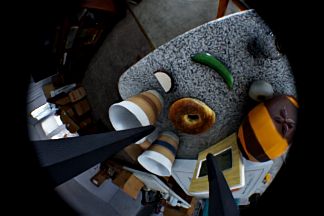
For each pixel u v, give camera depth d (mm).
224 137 226
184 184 370
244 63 133
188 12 685
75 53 1032
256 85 119
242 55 128
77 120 2520
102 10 616
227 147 195
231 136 208
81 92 2184
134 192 1225
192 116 240
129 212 3226
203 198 520
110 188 4624
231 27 111
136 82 260
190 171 290
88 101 2458
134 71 246
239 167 126
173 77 213
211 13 602
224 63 146
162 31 903
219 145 228
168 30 875
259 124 104
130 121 233
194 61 177
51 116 3183
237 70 147
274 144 77
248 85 148
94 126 2374
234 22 103
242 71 142
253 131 111
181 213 1510
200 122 213
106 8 646
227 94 178
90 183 3815
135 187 1286
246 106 167
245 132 127
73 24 576
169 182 1983
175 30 848
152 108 194
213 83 181
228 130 213
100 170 4496
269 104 100
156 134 330
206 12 616
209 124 205
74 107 2280
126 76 265
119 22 1002
